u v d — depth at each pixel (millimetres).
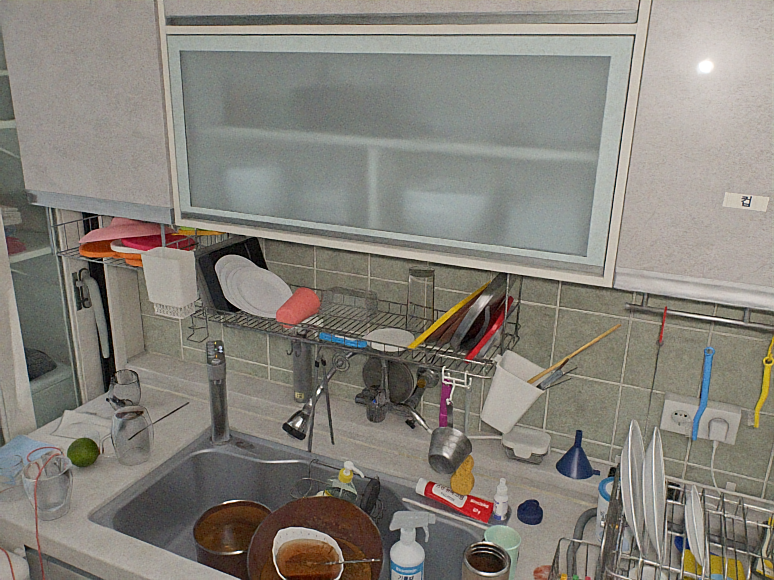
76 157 1557
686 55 982
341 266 1738
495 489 1575
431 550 1535
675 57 989
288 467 1720
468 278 1597
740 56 954
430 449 1388
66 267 1894
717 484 1486
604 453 1578
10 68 1565
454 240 1218
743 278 1035
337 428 1759
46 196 1660
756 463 1438
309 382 1816
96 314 1954
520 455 1550
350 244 1313
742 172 995
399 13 1143
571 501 1537
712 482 1490
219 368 1594
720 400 1432
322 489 1708
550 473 1535
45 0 1462
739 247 1025
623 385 1511
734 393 1416
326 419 1766
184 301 1489
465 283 1604
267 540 1513
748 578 912
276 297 1683
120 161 1504
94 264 1959
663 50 993
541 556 1360
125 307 2037
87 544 1364
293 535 1500
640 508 1093
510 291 1562
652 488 953
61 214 1851
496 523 1493
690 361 1435
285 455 1735
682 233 1053
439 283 1633
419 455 1688
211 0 1289
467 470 1433
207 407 1921
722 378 1417
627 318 1464
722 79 972
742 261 1029
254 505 1701
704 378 1151
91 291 1934
